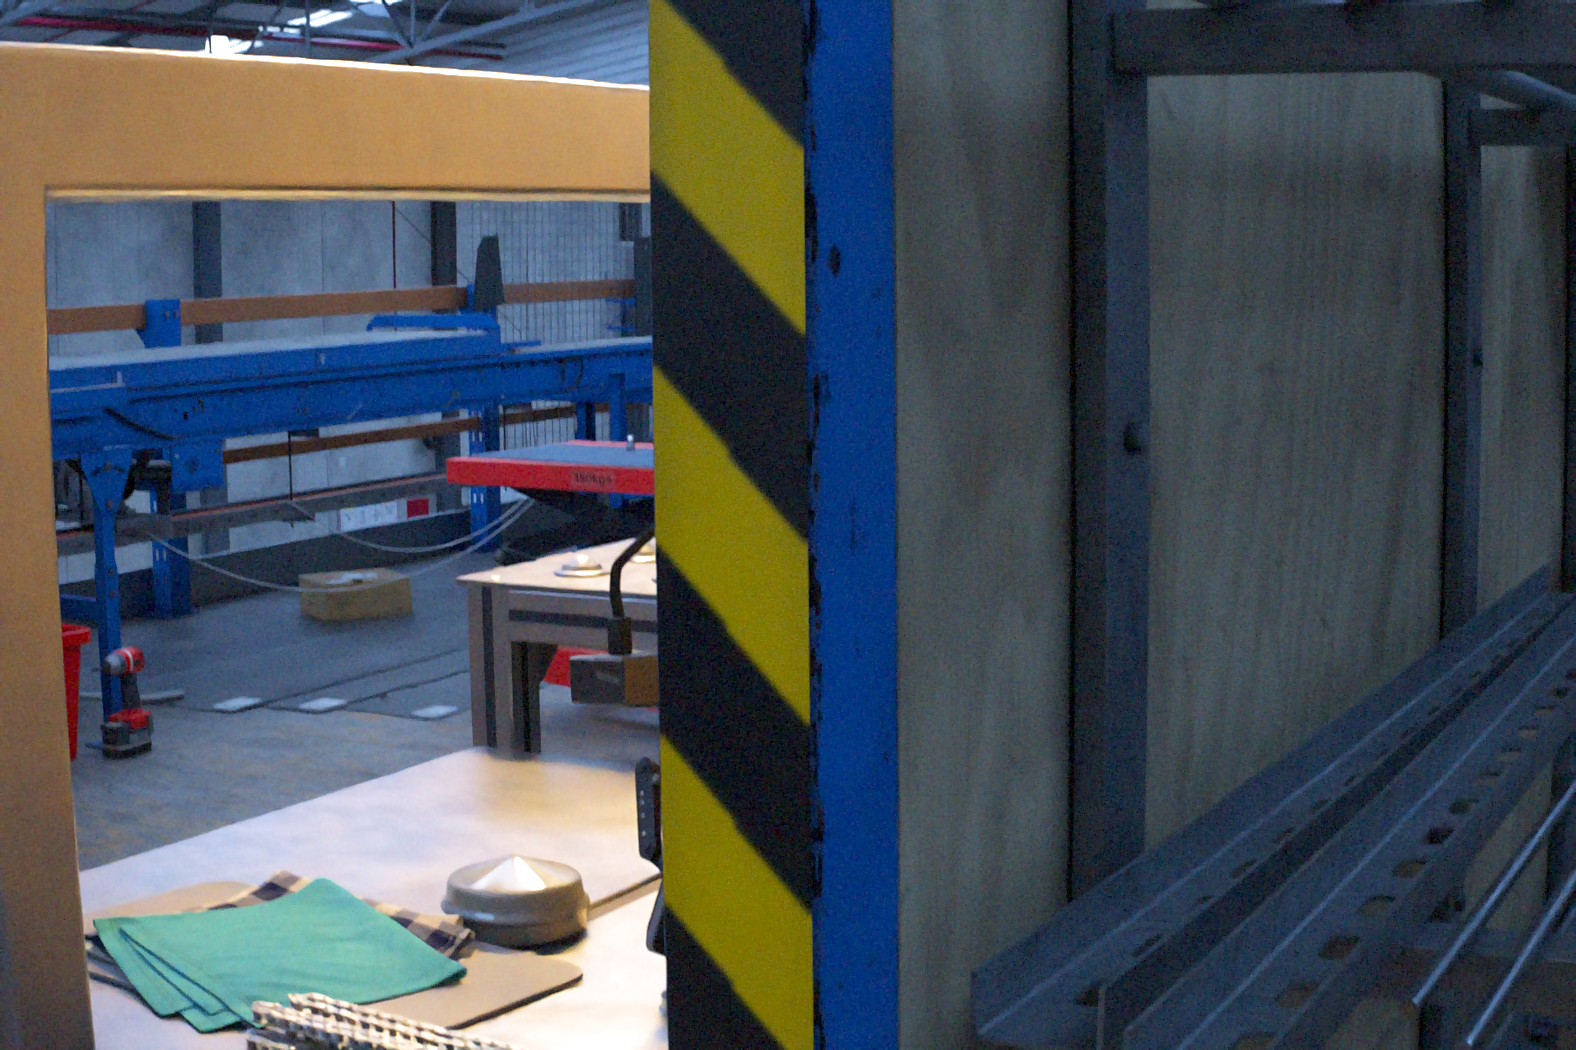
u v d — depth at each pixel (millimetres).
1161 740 852
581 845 1448
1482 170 1352
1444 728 993
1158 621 842
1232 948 671
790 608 603
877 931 641
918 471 654
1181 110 845
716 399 607
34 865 859
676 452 614
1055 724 756
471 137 1097
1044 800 750
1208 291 879
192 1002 1111
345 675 6023
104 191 883
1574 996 696
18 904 851
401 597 7080
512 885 1238
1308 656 1030
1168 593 851
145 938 1181
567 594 1729
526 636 1750
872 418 624
